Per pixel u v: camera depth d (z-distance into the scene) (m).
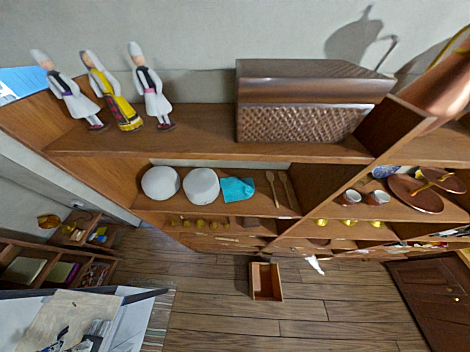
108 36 0.356
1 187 1.025
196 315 1.448
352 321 1.388
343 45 0.348
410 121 0.224
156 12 0.318
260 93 0.228
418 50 0.340
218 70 0.406
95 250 1.780
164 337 1.337
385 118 0.265
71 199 1.322
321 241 1.187
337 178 0.392
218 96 0.467
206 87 0.446
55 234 1.352
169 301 1.523
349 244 1.167
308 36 0.339
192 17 0.323
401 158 0.281
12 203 1.086
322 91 0.223
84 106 0.315
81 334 0.783
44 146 0.325
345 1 0.288
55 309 0.854
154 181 0.587
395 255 1.411
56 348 0.675
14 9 0.312
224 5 0.305
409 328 1.329
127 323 1.252
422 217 0.566
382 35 0.326
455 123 0.383
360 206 0.608
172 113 0.432
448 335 1.087
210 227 0.920
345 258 1.538
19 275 1.001
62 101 0.357
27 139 0.295
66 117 0.369
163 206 0.622
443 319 1.135
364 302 1.484
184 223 0.900
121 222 1.914
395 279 1.544
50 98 0.332
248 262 1.773
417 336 1.287
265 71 0.233
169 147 0.315
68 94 0.292
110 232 1.746
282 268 1.723
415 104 0.291
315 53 0.366
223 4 0.304
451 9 0.277
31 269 1.030
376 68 0.381
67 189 1.163
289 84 0.216
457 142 0.319
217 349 1.286
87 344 0.720
